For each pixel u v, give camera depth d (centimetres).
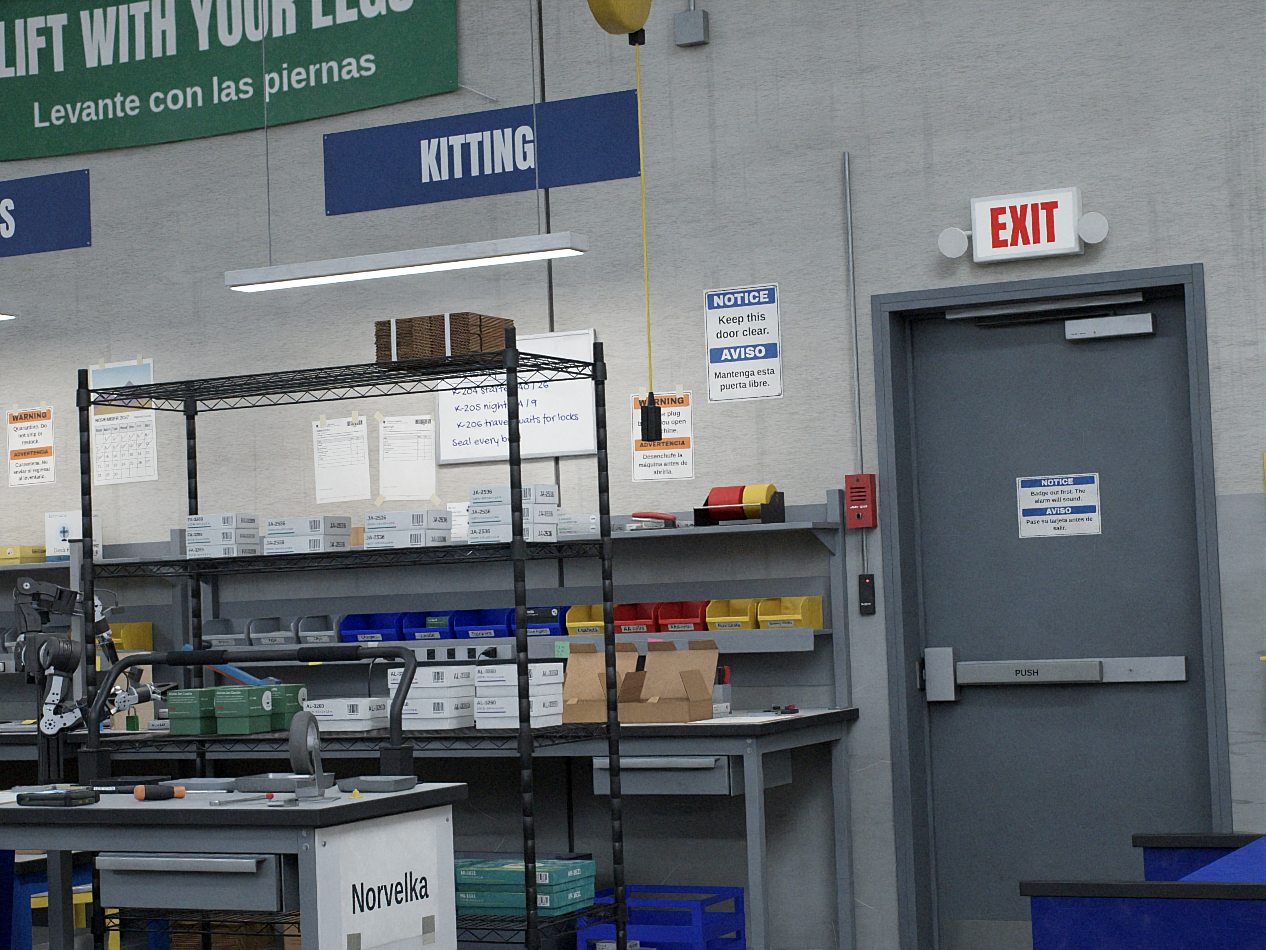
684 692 689.6
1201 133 678.1
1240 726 668.3
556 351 767.2
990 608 717.7
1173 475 694.3
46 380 861.5
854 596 720.7
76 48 858.1
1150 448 697.6
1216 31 677.0
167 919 559.9
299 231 814.4
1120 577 700.4
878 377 718.1
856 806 718.4
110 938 723.7
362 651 508.3
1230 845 540.1
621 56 761.4
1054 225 690.7
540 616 753.3
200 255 832.6
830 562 720.0
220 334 827.8
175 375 835.9
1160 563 695.2
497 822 773.2
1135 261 685.5
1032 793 710.3
